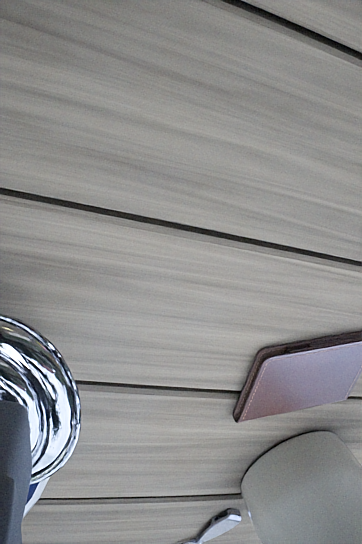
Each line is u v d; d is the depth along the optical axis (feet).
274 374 2.009
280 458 2.287
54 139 1.352
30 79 1.257
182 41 1.315
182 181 1.522
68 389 0.537
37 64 1.244
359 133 1.610
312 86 1.482
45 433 0.531
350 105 1.550
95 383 1.853
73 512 2.174
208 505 2.433
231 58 1.374
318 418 2.321
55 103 1.305
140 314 1.728
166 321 1.775
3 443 0.415
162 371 1.889
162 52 1.316
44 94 1.286
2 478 0.390
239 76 1.407
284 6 1.340
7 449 0.413
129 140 1.412
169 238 1.609
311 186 1.661
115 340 1.754
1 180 1.366
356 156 1.651
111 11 1.230
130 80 1.330
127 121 1.384
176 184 1.522
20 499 0.422
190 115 1.425
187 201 1.561
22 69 1.240
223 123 1.465
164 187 1.516
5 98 1.263
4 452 0.410
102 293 1.642
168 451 2.135
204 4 1.282
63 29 1.220
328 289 1.919
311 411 2.277
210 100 1.419
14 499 0.386
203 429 2.125
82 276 1.590
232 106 1.446
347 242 1.828
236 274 1.757
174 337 1.822
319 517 2.160
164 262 1.649
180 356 1.877
